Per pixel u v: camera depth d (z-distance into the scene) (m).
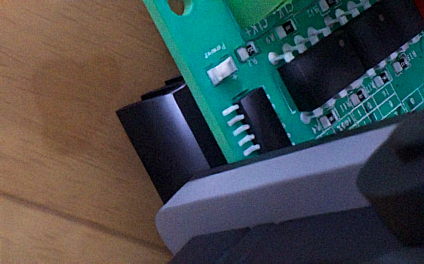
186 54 0.097
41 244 0.104
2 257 0.101
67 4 0.114
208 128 0.104
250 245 0.081
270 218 0.082
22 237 0.103
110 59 0.115
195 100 0.098
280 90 0.103
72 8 0.114
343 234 0.069
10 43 0.109
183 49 0.097
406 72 0.114
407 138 0.059
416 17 0.111
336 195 0.073
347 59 0.104
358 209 0.071
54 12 0.113
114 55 0.115
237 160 0.097
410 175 0.057
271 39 0.104
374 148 0.069
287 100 0.103
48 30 0.112
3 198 0.103
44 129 0.108
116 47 0.116
